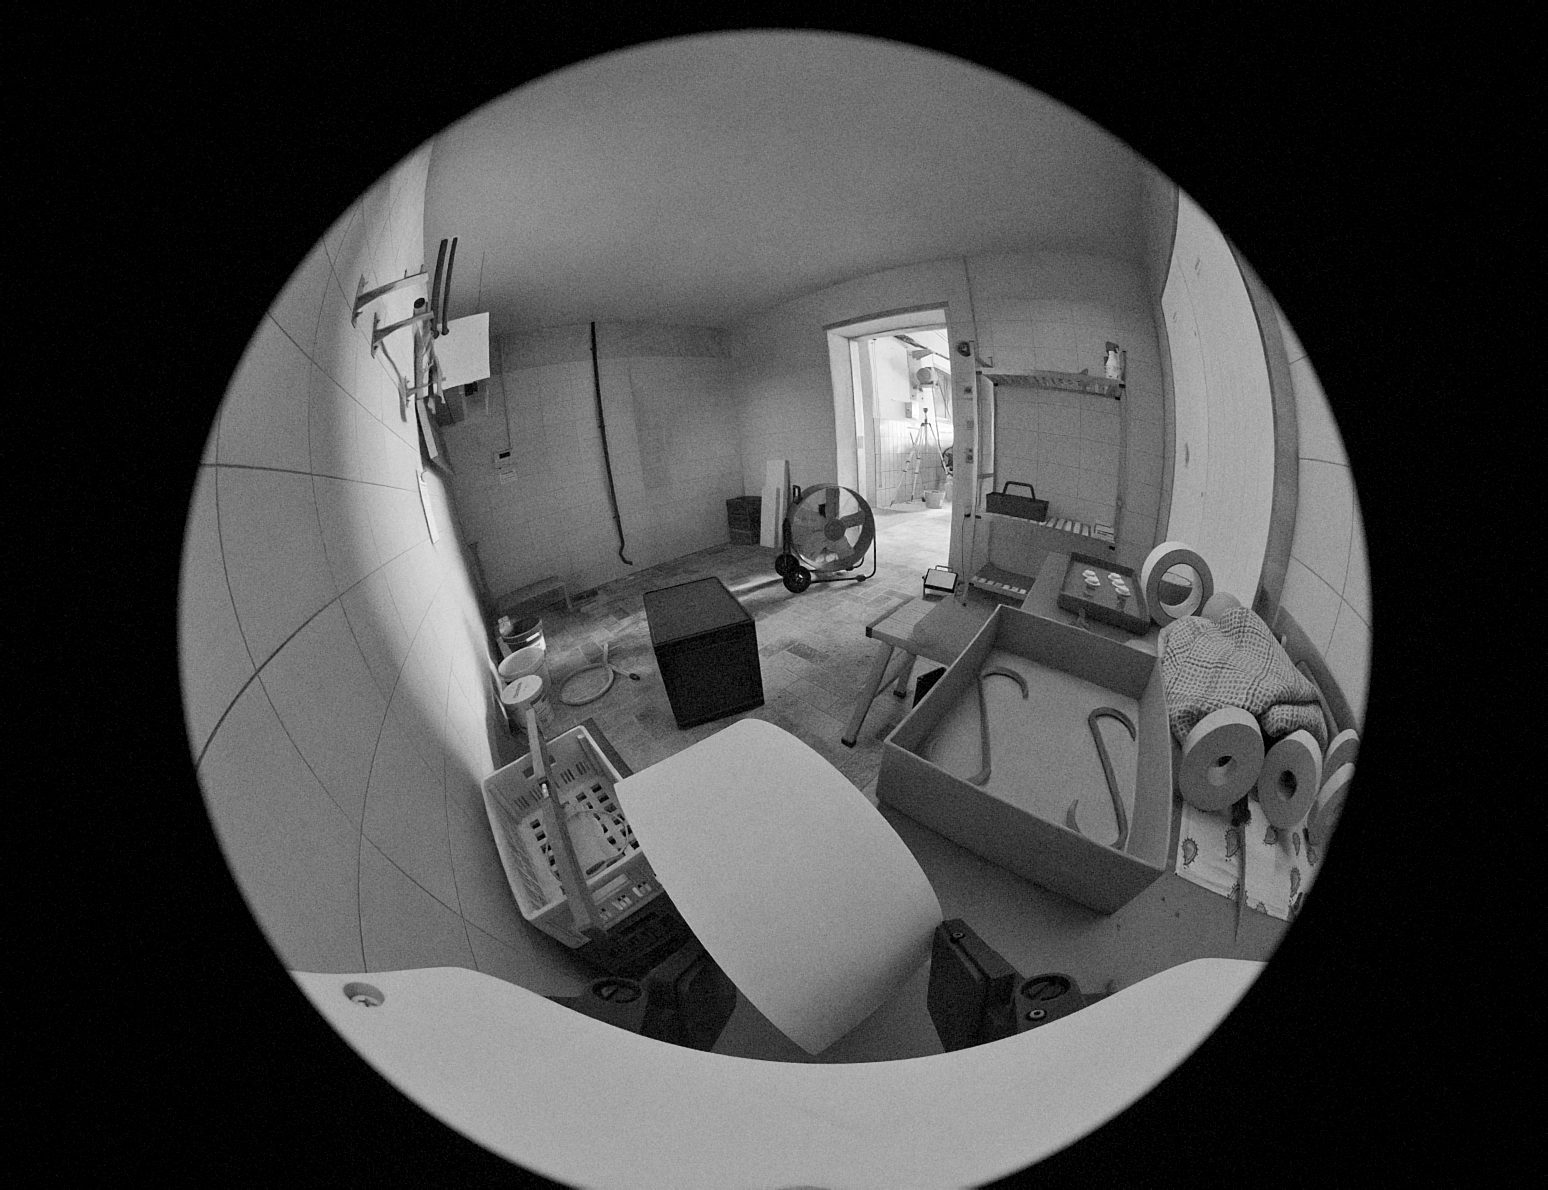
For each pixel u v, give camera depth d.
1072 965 0.077
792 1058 0.074
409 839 0.252
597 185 0.622
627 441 3.052
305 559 0.179
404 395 0.692
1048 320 1.308
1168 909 0.069
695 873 0.064
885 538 3.897
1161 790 0.108
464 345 0.918
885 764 0.184
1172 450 0.975
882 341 4.564
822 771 0.086
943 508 5.498
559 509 2.825
